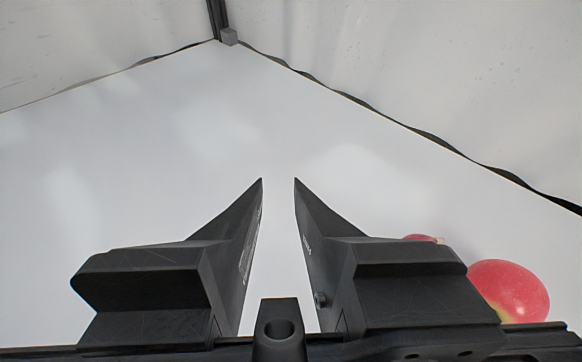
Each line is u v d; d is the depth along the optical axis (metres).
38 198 0.348
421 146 0.452
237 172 0.394
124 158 0.402
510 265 0.247
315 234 0.083
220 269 0.063
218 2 0.624
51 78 0.492
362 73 0.496
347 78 0.528
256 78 0.579
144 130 0.447
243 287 0.091
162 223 0.331
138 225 0.328
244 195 0.102
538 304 0.219
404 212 0.359
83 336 0.050
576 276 0.310
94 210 0.339
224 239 0.072
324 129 0.471
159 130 0.449
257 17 0.595
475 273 0.258
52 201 0.346
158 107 0.492
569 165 0.349
